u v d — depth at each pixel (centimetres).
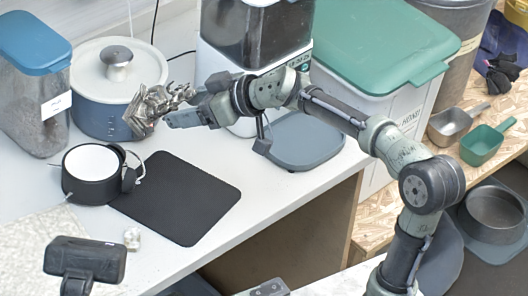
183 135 235.8
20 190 220.8
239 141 235.8
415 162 166.9
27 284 203.5
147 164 228.1
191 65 252.5
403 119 260.0
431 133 287.1
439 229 324.6
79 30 248.3
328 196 255.1
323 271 268.5
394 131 170.1
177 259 211.1
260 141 192.2
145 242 213.6
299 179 229.0
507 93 306.0
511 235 342.5
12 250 209.0
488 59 315.8
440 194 162.6
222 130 237.8
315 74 255.4
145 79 231.6
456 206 353.9
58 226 214.2
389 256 173.7
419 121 266.7
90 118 228.7
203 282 307.7
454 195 164.9
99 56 228.2
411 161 165.6
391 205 271.8
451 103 297.3
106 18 252.1
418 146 167.2
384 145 169.3
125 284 205.8
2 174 223.5
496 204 355.4
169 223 216.9
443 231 324.3
